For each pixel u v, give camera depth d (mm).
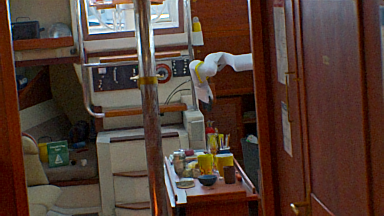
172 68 7857
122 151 7268
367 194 2159
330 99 2520
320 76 2623
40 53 7770
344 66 2326
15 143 3456
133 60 7589
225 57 5205
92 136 8912
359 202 2296
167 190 4821
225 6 9238
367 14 2064
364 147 2146
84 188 7702
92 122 9520
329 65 2492
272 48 3419
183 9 7809
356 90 2197
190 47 7599
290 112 3156
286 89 2973
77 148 8612
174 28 7803
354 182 2330
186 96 7827
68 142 9005
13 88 3432
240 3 9245
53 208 7672
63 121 9463
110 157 7268
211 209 4461
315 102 2725
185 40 7811
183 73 7868
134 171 7260
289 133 3205
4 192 3487
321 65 2597
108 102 7843
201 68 5156
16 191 3477
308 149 2876
